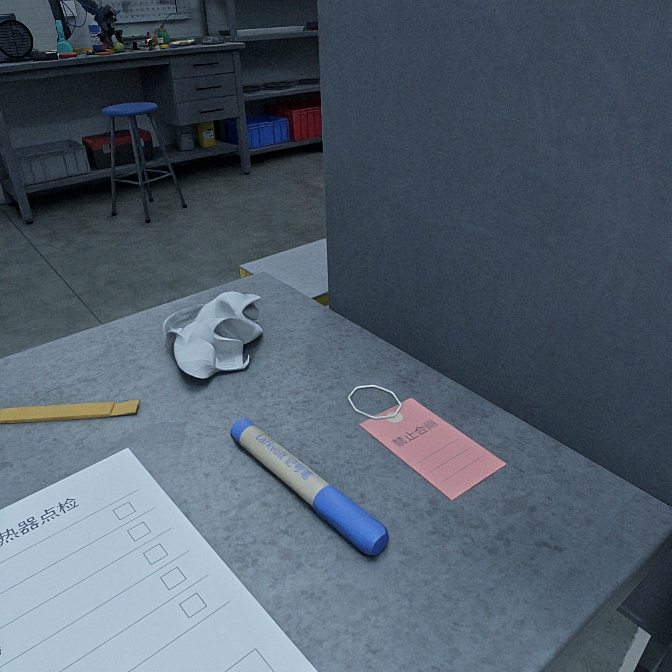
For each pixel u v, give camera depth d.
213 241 2.929
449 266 0.498
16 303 2.389
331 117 0.555
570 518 0.324
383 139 0.508
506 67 0.388
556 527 0.319
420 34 0.436
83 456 0.382
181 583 0.295
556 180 0.388
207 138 3.969
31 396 0.444
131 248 2.886
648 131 0.329
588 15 0.333
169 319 0.500
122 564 0.306
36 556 0.311
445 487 0.347
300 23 4.436
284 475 0.346
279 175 3.991
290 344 0.499
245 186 3.782
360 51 0.493
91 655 0.262
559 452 0.371
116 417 0.418
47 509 0.341
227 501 0.344
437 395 0.429
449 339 0.530
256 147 4.244
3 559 0.310
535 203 0.407
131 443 0.392
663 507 0.328
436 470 0.360
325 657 0.259
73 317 2.262
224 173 4.091
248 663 0.257
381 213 0.545
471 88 0.416
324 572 0.299
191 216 3.286
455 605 0.280
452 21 0.409
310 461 0.372
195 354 0.444
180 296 2.391
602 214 0.370
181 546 0.315
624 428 0.412
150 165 3.663
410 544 0.313
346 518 0.310
